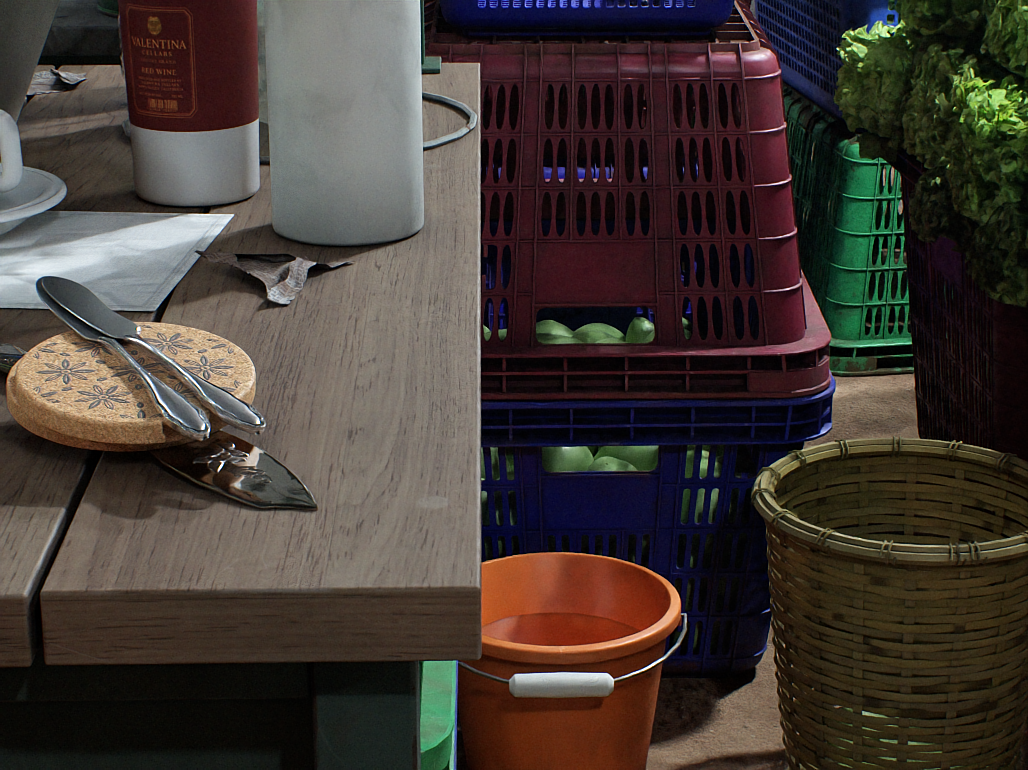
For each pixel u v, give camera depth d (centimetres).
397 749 89.8
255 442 99.5
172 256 127.4
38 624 86.7
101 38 185.4
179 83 135.2
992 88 254.8
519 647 203.7
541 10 223.0
